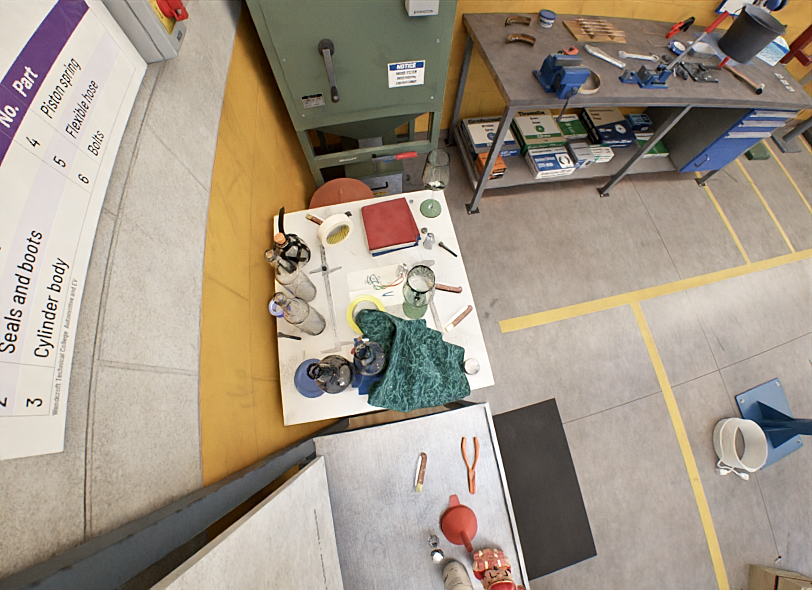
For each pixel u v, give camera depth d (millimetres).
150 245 400
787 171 2300
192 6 559
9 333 190
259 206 880
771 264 1929
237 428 552
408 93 1134
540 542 1347
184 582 208
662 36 1398
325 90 1048
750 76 1334
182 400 415
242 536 308
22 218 211
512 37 1261
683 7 1384
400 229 871
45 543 185
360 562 687
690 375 1641
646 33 1395
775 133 2443
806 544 1275
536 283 1828
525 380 1631
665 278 1862
